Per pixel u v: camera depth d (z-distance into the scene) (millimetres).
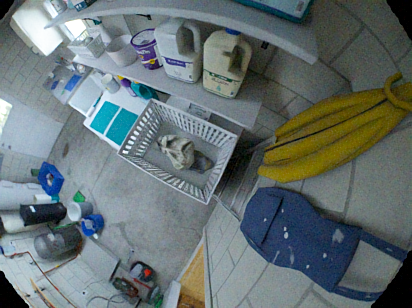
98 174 1818
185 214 1685
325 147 281
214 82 450
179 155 766
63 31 689
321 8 177
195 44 379
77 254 1309
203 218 1670
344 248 130
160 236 1601
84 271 1190
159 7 187
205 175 901
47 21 479
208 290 523
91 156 1893
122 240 1566
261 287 287
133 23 523
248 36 397
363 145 184
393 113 102
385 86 107
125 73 559
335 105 283
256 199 624
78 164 1857
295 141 463
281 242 307
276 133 691
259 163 933
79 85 1241
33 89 1163
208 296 477
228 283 451
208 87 493
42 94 1367
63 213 1550
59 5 263
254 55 462
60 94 1190
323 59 310
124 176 1815
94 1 251
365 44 159
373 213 123
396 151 106
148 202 1724
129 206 1704
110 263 1369
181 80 529
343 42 214
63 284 712
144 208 1701
